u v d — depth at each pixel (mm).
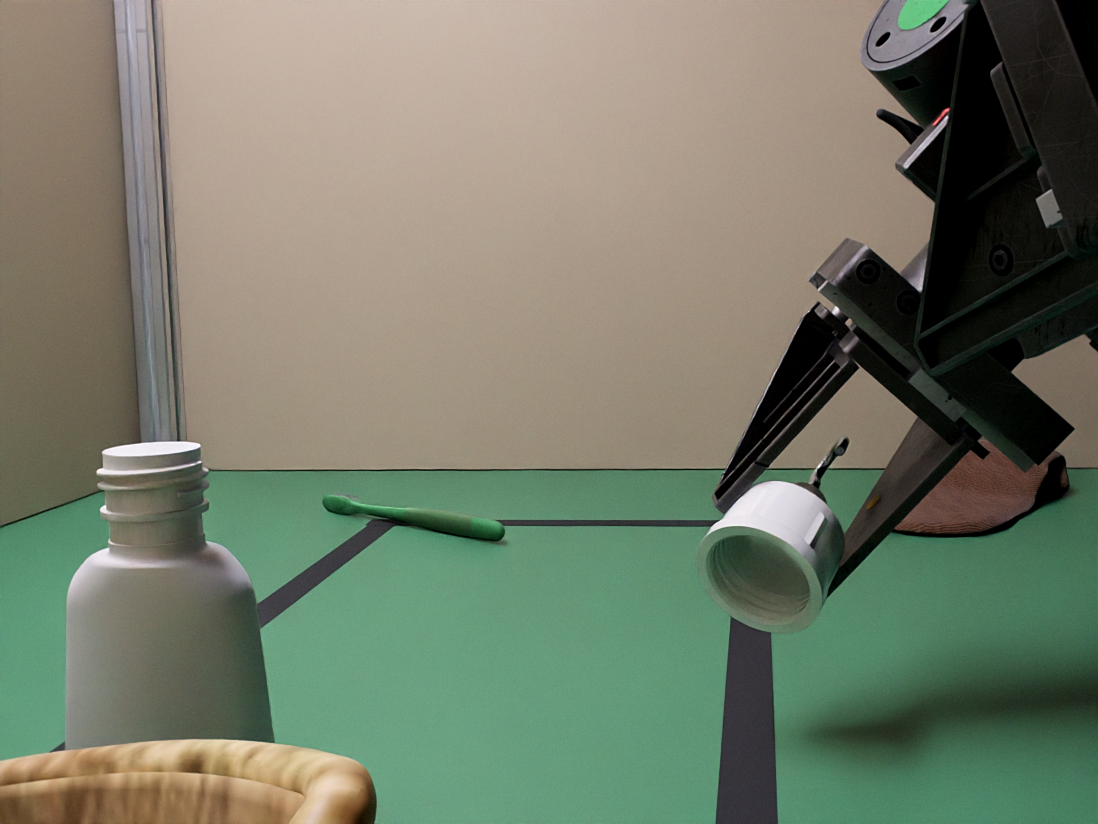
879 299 447
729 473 479
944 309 352
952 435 455
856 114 1012
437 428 1094
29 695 534
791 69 1016
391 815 406
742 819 396
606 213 1052
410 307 1087
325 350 1103
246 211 1100
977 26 311
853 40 1007
